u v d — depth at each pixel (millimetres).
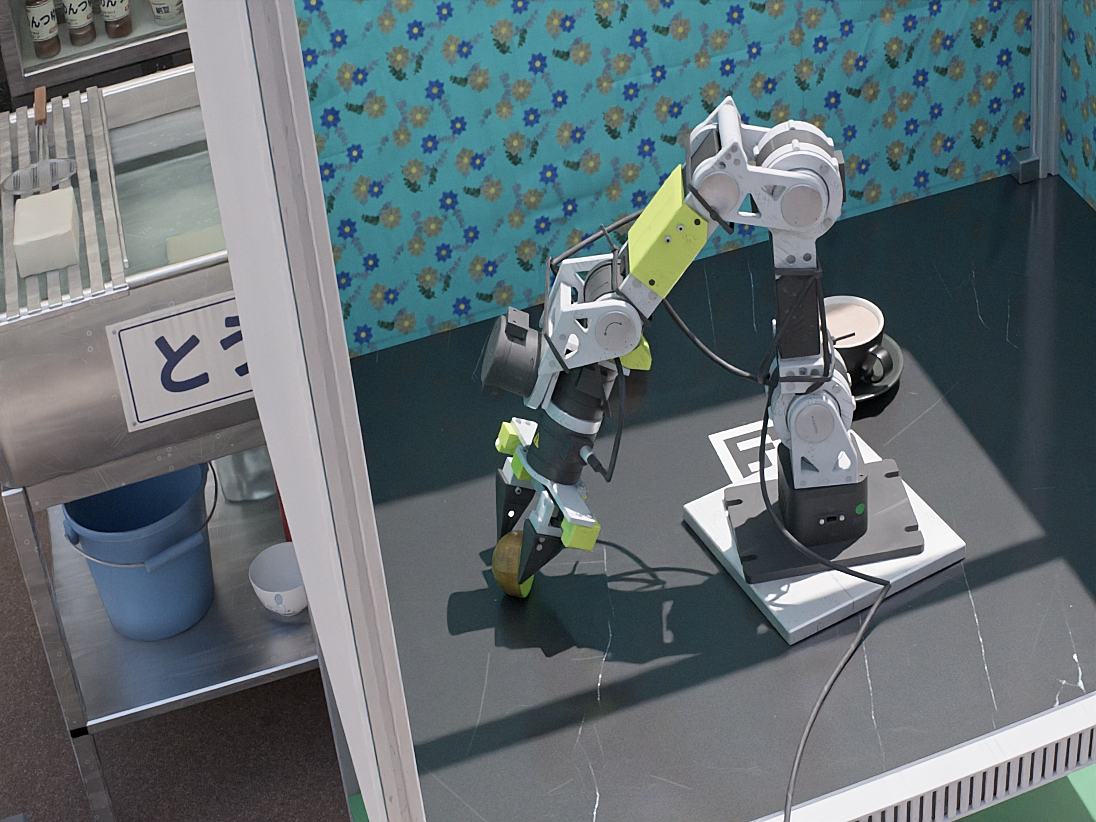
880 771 1607
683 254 1666
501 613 1825
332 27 2009
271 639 2708
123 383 2382
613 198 2204
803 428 1743
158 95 2785
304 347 1258
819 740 1645
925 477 1908
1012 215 2276
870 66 2224
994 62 2272
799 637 1742
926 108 2274
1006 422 1962
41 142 2651
